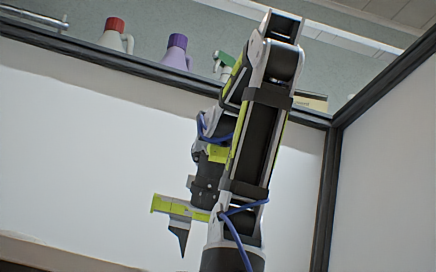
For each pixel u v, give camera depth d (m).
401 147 1.947
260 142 1.609
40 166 2.031
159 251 2.048
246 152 1.603
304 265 2.142
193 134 2.169
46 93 2.092
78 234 2.006
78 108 2.103
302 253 2.151
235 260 1.485
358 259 1.993
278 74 1.578
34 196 2.004
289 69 1.573
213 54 3.127
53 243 1.983
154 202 1.829
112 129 2.111
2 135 2.028
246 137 1.604
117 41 3.066
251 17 1.959
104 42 3.057
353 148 2.178
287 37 1.653
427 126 1.865
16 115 2.053
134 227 2.049
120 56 2.147
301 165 2.228
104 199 2.050
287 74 1.577
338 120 2.223
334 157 2.235
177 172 2.124
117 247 2.022
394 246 1.857
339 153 2.235
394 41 3.605
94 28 3.248
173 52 3.076
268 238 2.138
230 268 1.480
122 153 2.099
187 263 2.058
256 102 1.607
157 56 3.283
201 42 3.354
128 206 2.061
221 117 1.778
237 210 1.534
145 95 2.165
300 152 2.239
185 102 2.190
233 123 1.782
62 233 1.996
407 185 1.876
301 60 1.575
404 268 1.794
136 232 2.047
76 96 2.112
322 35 1.980
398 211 1.882
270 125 1.613
